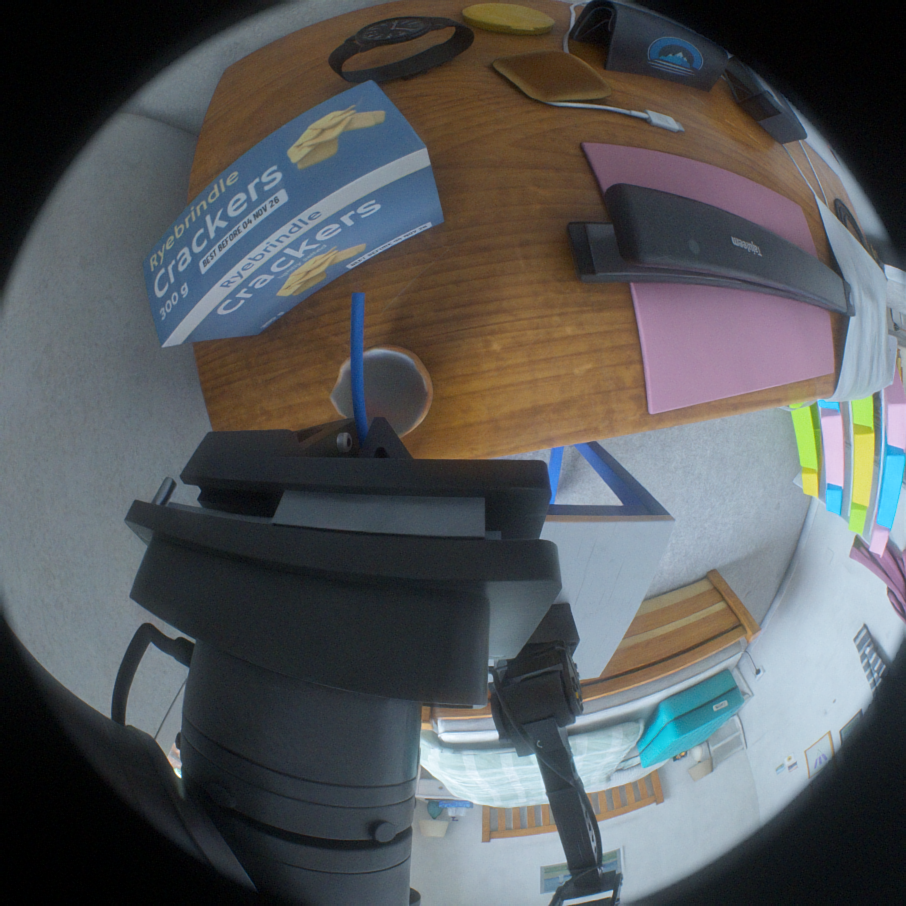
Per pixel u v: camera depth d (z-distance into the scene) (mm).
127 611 121
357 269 134
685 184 101
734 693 652
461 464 61
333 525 55
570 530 363
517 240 128
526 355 146
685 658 872
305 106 92
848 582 598
